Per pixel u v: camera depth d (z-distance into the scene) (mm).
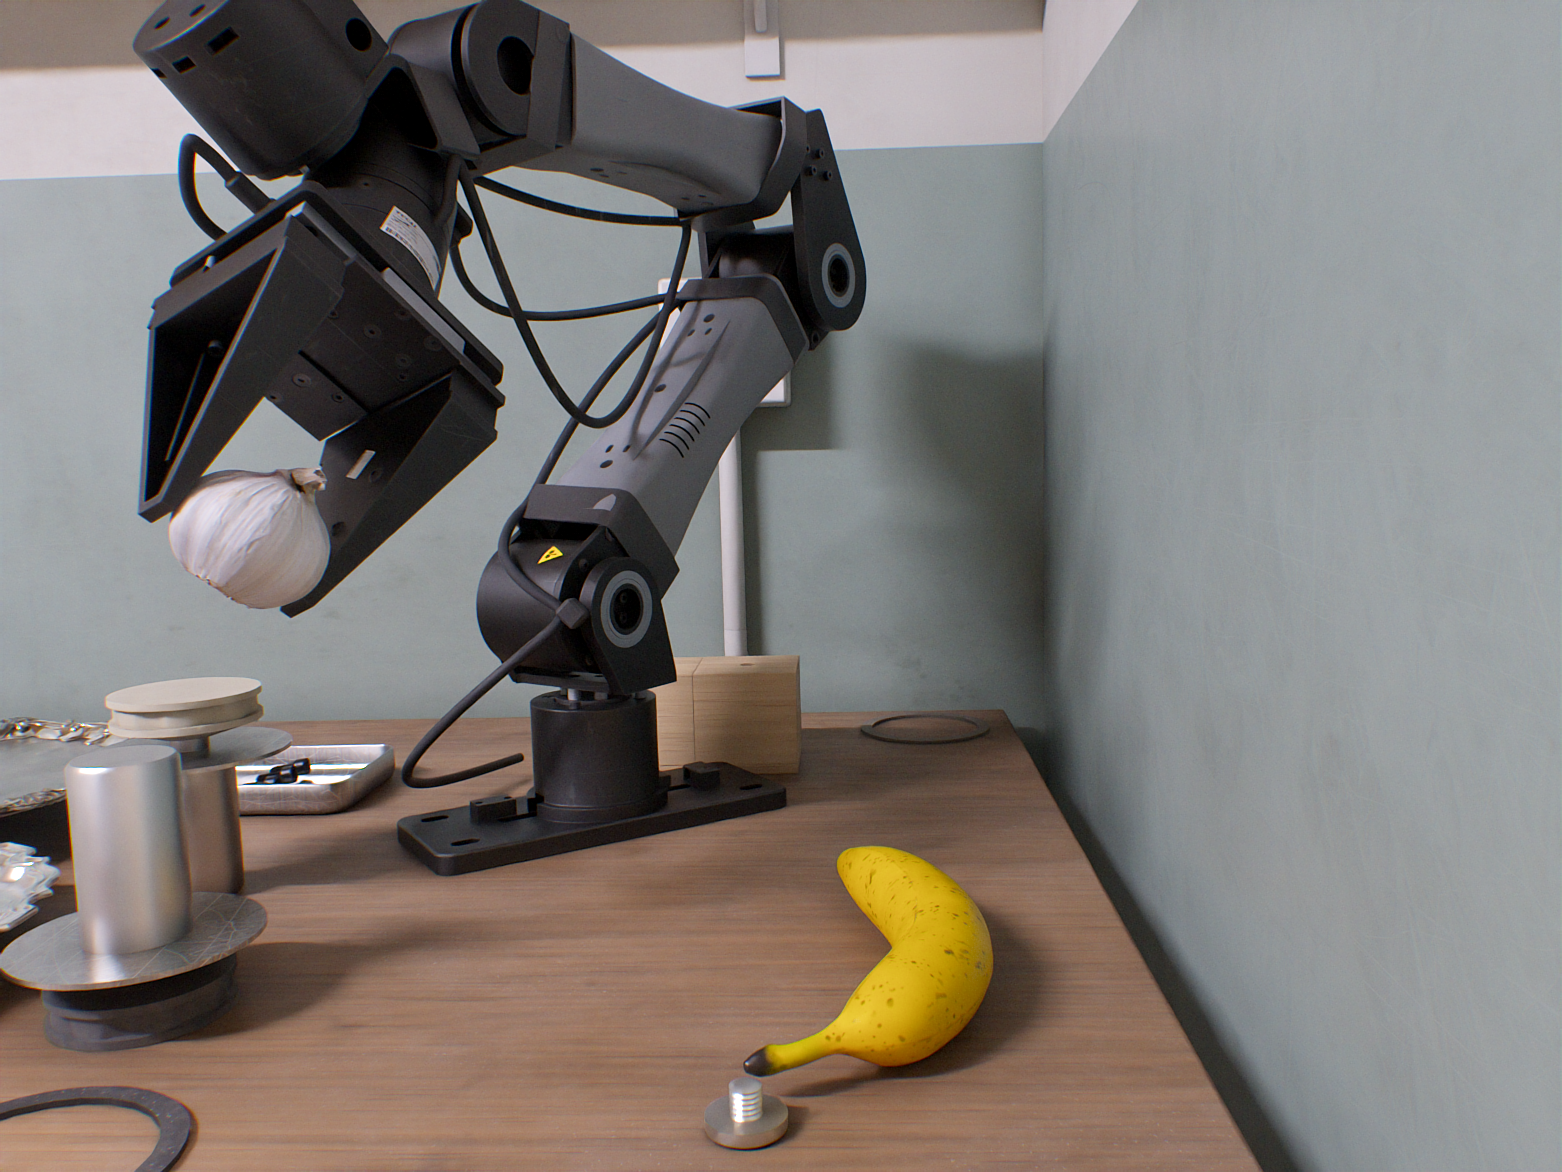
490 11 554
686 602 937
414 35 567
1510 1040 275
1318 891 387
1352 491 355
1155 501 583
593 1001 459
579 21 893
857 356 912
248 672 957
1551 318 253
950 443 916
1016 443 914
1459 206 290
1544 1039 261
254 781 766
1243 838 461
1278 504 416
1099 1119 372
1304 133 386
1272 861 429
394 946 514
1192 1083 391
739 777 715
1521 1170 271
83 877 439
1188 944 541
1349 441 356
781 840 636
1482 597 283
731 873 590
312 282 430
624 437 682
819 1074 403
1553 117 251
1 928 475
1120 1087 390
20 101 915
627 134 625
